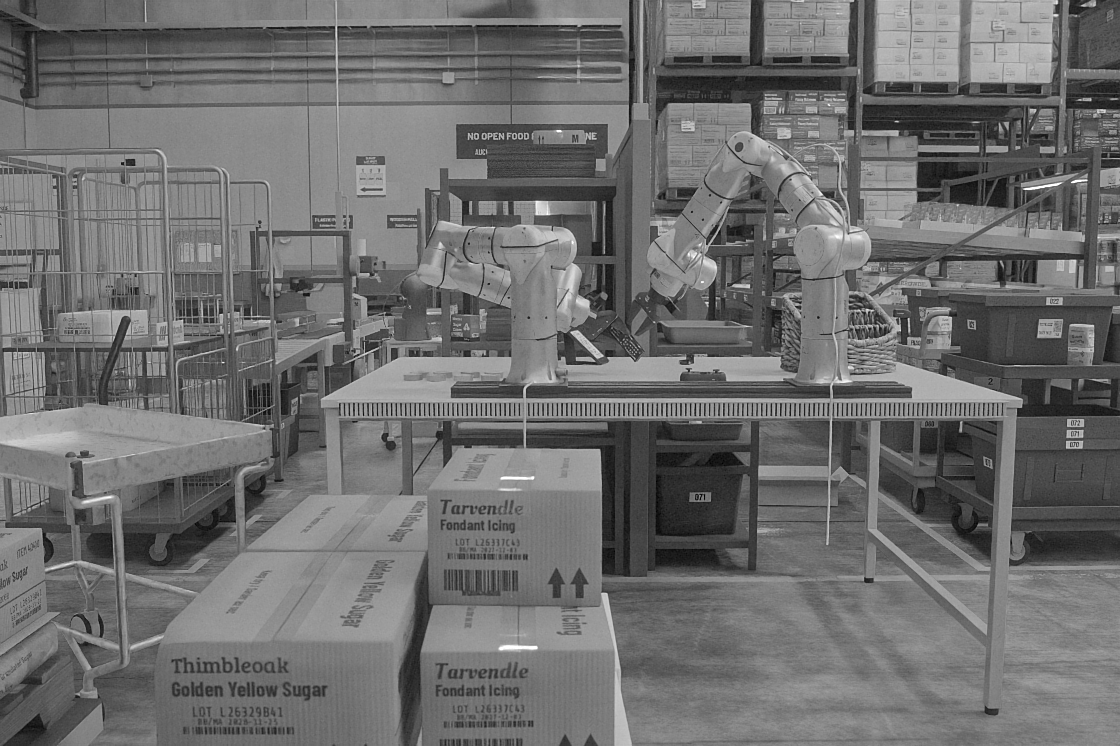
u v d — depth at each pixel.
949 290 5.361
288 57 14.782
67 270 8.195
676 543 4.205
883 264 13.911
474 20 14.341
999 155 7.407
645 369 3.517
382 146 14.913
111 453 3.008
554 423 4.214
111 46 14.767
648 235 3.985
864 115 13.386
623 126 14.877
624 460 4.538
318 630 1.279
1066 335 4.360
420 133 14.893
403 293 7.057
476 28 14.558
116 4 14.704
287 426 6.468
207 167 4.720
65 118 14.876
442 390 2.929
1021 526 4.192
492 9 14.706
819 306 2.732
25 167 4.316
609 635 1.347
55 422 3.356
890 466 5.477
